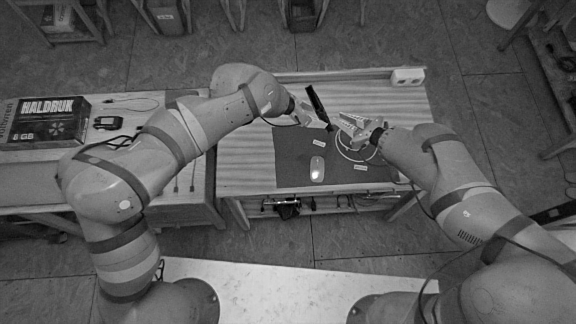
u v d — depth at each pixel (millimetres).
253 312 1224
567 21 2311
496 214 621
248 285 1261
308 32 2664
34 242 2013
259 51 2594
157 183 662
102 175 606
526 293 481
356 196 1930
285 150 1424
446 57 2581
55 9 2528
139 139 675
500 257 621
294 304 1236
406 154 837
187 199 1379
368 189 1436
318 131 1461
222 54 2580
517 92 2458
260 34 2661
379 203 1914
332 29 2686
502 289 498
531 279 490
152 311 822
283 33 2666
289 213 1870
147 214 1621
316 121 1008
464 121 2359
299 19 2527
